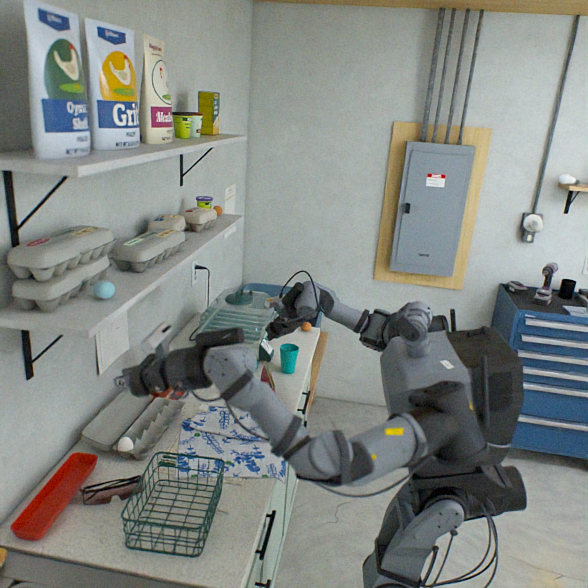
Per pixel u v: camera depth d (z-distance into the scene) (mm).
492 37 2816
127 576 1170
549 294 2918
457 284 3262
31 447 1380
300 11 2933
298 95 3077
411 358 1258
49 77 1034
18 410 1307
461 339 1308
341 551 2425
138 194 1821
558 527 2660
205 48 2295
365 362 3556
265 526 1638
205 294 2731
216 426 1707
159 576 1177
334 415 3485
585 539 2595
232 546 1268
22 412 1324
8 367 1249
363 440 1000
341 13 2901
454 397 1037
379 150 3100
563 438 2992
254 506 1398
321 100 3065
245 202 3338
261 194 3304
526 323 2780
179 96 2073
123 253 1470
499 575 2357
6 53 1117
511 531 2613
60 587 1134
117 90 1291
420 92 2962
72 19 1134
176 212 2192
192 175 2328
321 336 3446
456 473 1296
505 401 1203
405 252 3161
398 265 3202
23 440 1342
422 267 3181
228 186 2914
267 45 3018
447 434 1028
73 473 1467
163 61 1564
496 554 1345
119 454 1561
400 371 1220
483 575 2351
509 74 2859
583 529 2658
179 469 1508
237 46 2760
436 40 2805
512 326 2841
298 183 3243
